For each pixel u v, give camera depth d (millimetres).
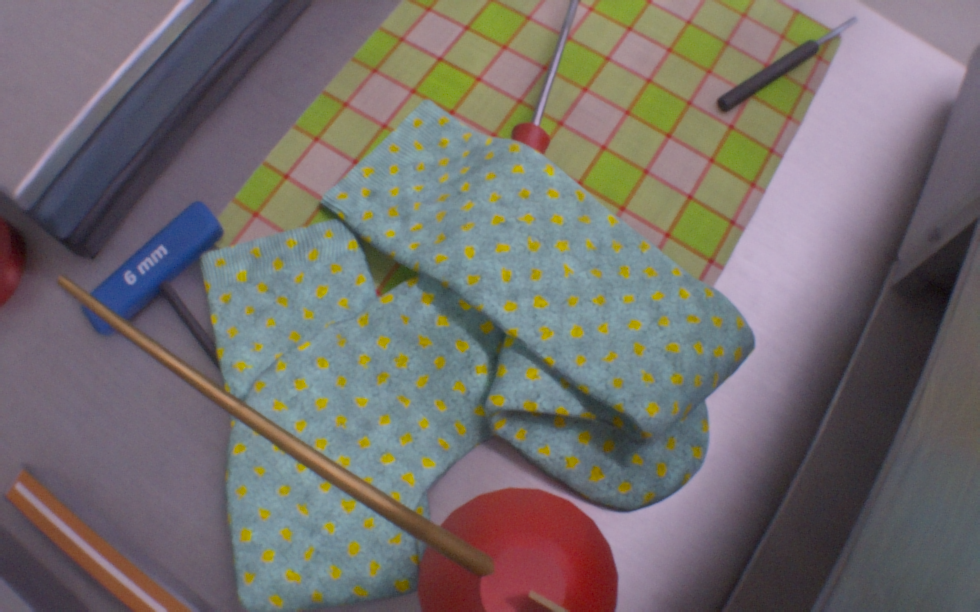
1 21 360
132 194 416
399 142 431
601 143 441
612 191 431
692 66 460
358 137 441
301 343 395
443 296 382
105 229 409
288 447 227
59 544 339
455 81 454
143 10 359
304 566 341
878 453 362
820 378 401
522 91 452
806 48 456
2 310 409
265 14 441
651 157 438
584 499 381
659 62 460
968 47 1582
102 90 345
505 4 473
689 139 443
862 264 423
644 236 422
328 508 352
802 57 455
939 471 214
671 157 439
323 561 342
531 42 464
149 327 407
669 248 420
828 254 425
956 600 163
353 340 386
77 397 393
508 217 378
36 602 311
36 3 363
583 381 358
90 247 405
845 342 408
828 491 356
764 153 441
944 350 263
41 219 360
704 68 460
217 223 407
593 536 288
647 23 470
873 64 470
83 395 394
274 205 426
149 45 356
